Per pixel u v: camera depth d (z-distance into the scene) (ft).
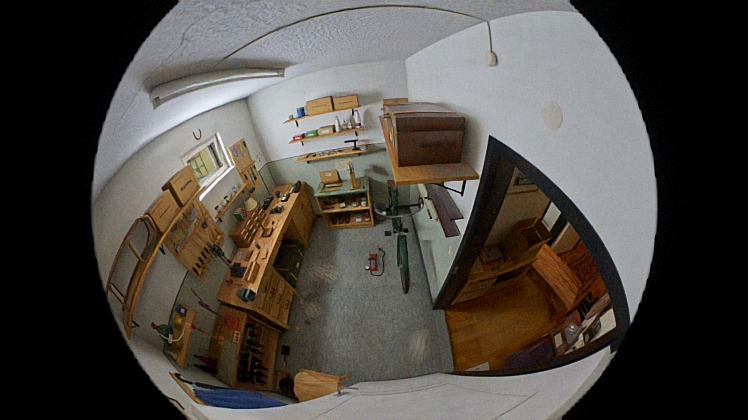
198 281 3.492
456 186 3.625
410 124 2.503
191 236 3.470
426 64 3.743
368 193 8.764
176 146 2.880
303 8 0.847
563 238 5.467
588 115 0.442
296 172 9.277
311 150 8.517
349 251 9.053
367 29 1.903
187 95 1.445
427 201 6.396
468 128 2.647
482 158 2.401
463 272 4.156
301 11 0.899
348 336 5.649
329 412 0.964
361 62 5.773
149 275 1.501
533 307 4.805
